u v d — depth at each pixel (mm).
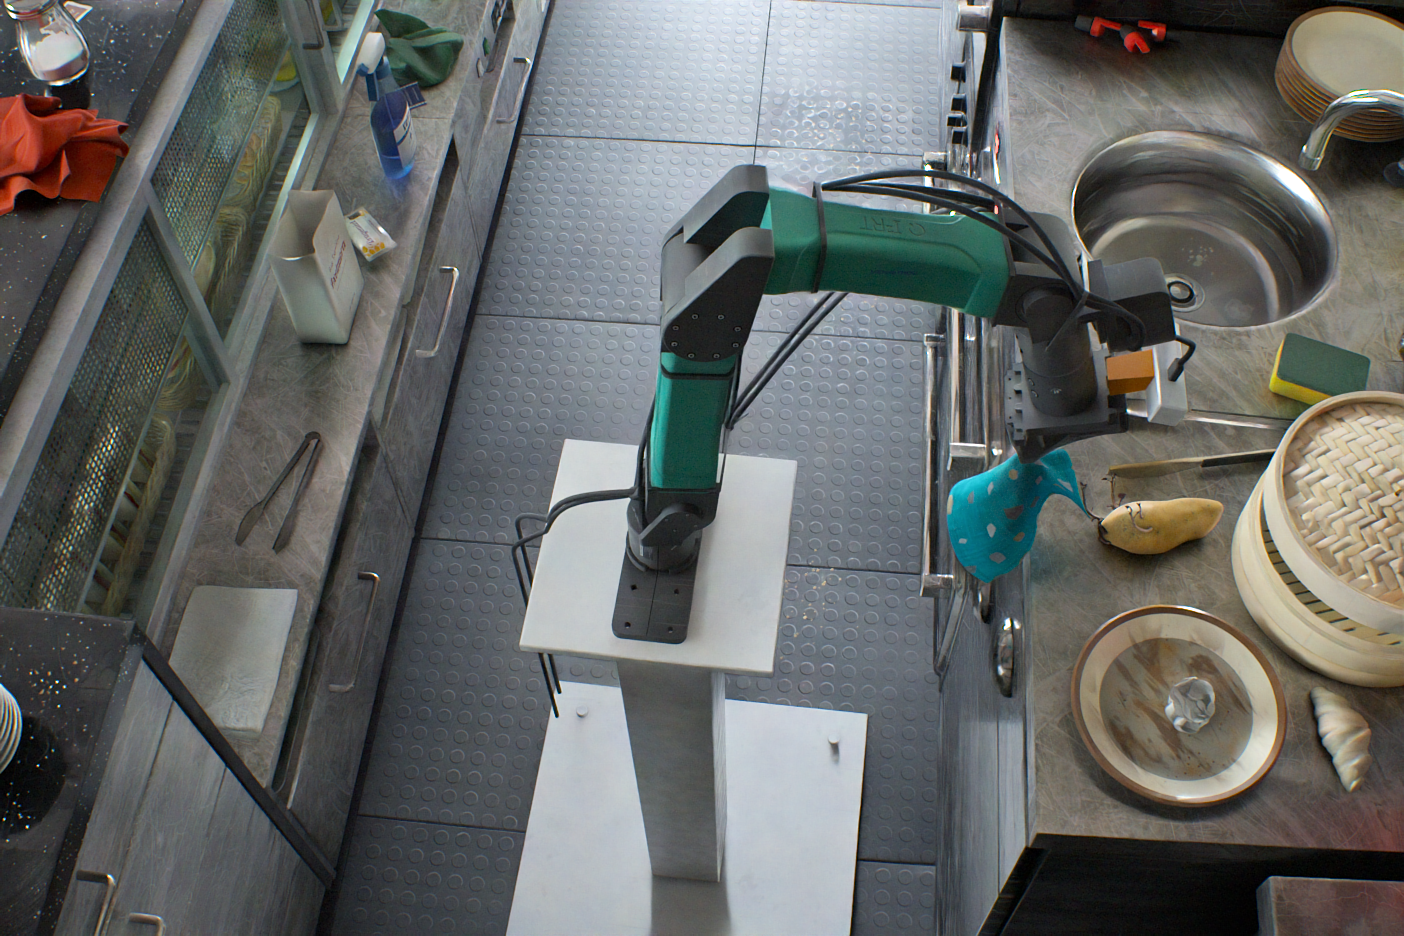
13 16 1625
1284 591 1266
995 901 1393
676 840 1922
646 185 2886
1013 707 1382
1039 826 1212
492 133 2658
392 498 2176
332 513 1915
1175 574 1352
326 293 1985
